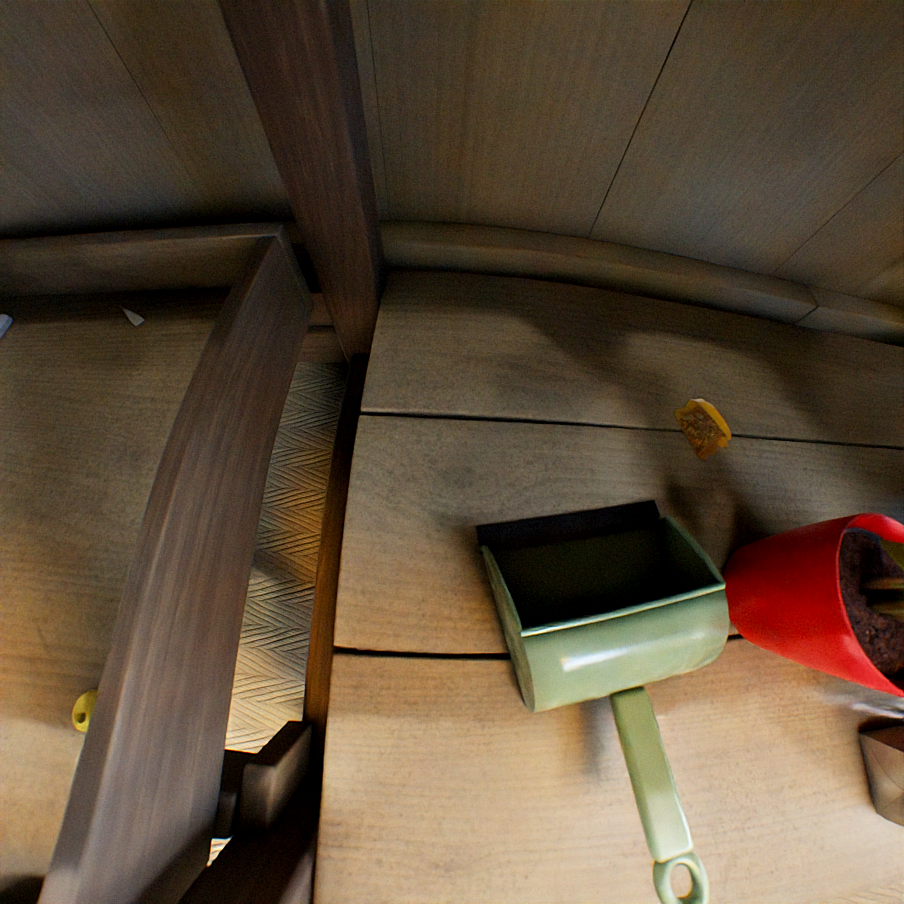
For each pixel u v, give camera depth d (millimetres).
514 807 209
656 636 200
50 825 152
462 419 333
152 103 270
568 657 193
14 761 162
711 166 326
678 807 167
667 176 344
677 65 247
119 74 245
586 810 210
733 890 189
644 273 429
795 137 284
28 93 246
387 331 369
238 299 245
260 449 292
